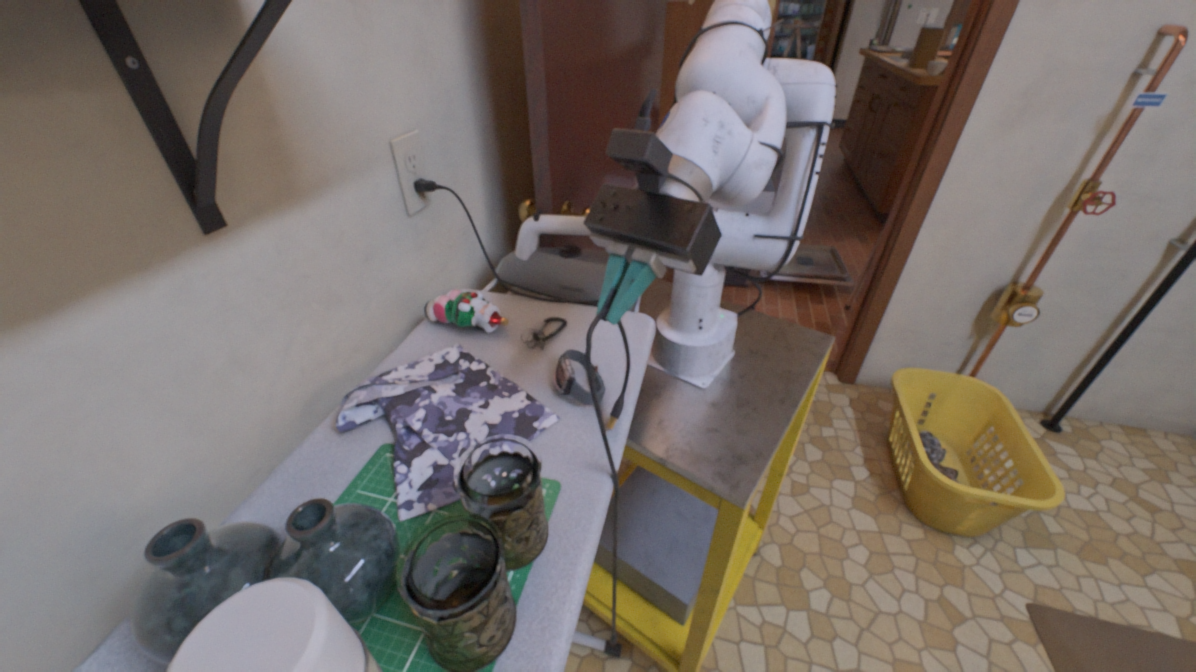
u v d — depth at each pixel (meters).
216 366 0.476
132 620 0.344
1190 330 1.508
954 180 1.438
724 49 0.492
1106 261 1.458
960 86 1.298
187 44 0.411
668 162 0.414
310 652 0.197
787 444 1.069
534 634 0.384
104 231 0.374
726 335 0.794
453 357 0.656
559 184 0.889
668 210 0.435
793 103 0.605
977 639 1.167
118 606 0.423
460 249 0.907
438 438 0.546
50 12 0.329
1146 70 1.168
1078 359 1.647
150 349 0.417
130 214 0.389
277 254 0.524
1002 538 1.381
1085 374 1.670
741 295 2.498
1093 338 1.595
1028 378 1.731
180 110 0.413
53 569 0.375
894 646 1.154
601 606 1.102
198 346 0.456
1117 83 1.227
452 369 0.634
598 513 0.475
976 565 1.316
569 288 0.810
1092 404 1.725
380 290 0.699
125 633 0.388
